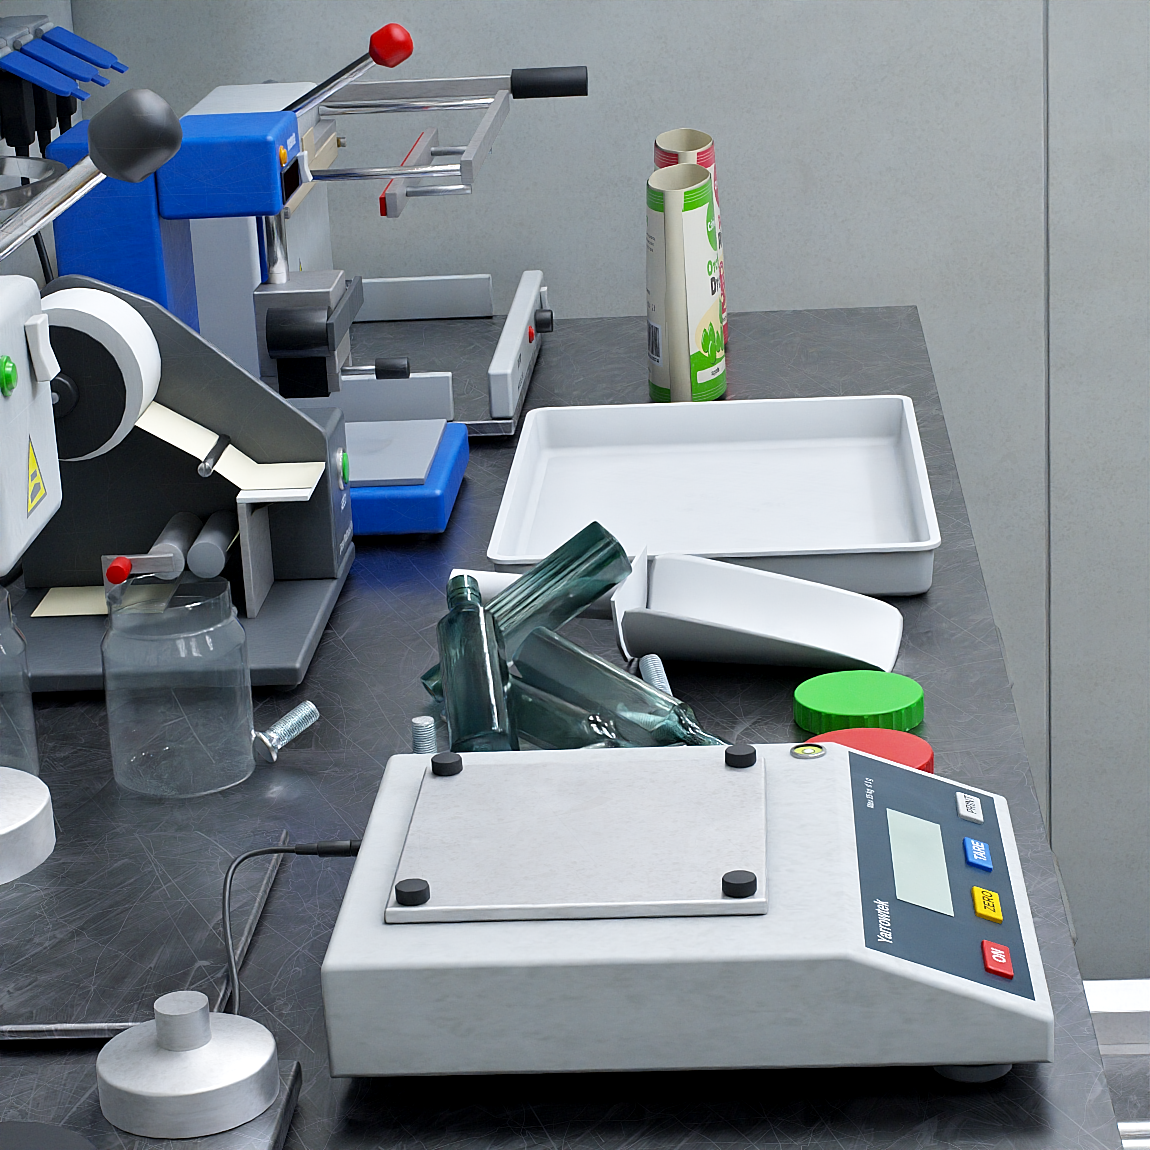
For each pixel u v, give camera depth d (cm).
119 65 248.3
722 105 285.2
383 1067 132.0
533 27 284.0
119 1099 128.0
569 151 287.4
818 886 135.9
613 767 149.4
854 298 290.3
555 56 284.7
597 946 130.9
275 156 213.3
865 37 282.5
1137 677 300.5
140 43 286.6
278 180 213.9
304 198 252.8
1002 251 288.0
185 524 199.4
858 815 144.6
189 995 130.6
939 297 289.7
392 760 154.2
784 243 289.0
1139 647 299.6
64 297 194.8
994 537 296.9
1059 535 296.4
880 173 286.4
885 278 289.5
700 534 214.3
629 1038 130.9
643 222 289.2
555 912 133.6
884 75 283.5
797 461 231.7
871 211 287.5
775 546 210.5
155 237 215.2
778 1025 130.3
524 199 289.1
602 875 136.4
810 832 142.0
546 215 289.5
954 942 133.6
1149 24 280.5
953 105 283.9
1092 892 308.0
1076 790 304.7
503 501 211.9
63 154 213.7
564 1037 131.1
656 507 221.5
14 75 232.2
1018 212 286.7
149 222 214.9
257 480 196.5
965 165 285.6
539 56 284.8
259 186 213.6
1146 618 298.6
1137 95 282.6
